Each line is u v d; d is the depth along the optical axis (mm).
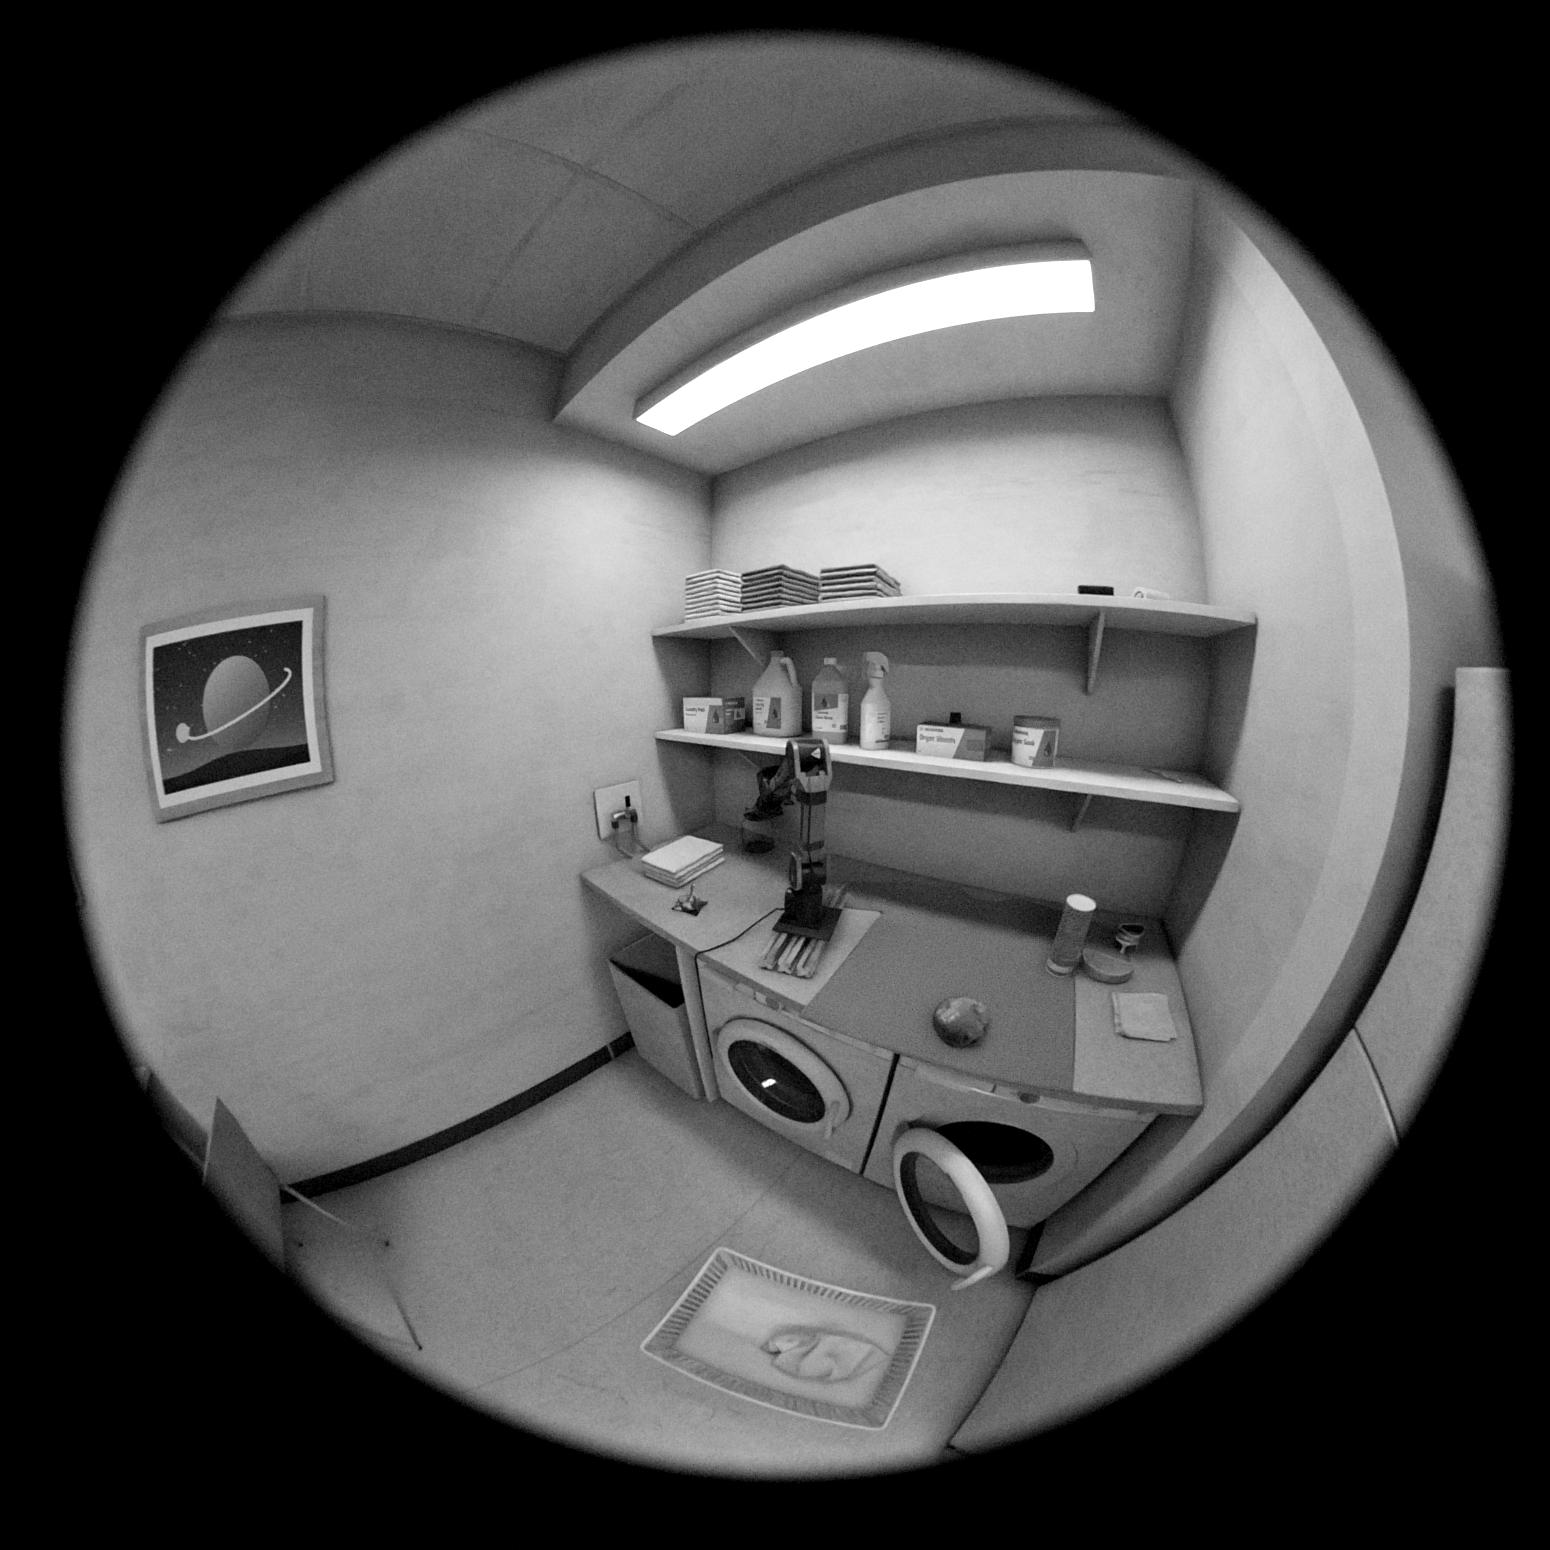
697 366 718
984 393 786
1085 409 663
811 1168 883
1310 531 178
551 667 1079
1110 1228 237
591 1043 1236
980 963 769
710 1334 267
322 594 488
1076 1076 421
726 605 1239
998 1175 592
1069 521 798
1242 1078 197
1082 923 641
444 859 842
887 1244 570
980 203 180
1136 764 807
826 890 1099
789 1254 561
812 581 1153
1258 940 307
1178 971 570
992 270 314
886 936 910
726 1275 477
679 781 1556
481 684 907
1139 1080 359
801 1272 496
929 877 1201
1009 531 902
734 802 1663
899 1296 381
